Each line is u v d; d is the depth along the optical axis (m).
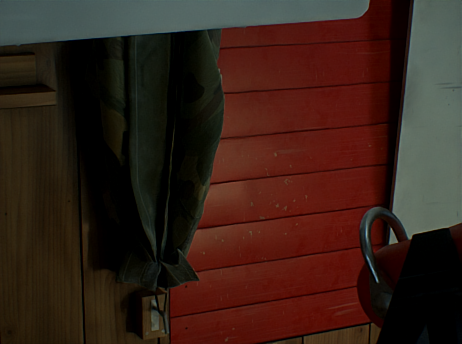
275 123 2.518
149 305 2.416
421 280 0.261
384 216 0.284
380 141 2.660
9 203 2.269
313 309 2.677
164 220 2.261
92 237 2.370
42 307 2.351
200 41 2.150
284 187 2.565
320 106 2.562
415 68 2.572
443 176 2.718
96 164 2.309
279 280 2.614
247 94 2.468
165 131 2.235
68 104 2.281
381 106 2.639
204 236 2.497
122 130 2.203
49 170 2.293
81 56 2.272
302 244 2.622
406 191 2.680
